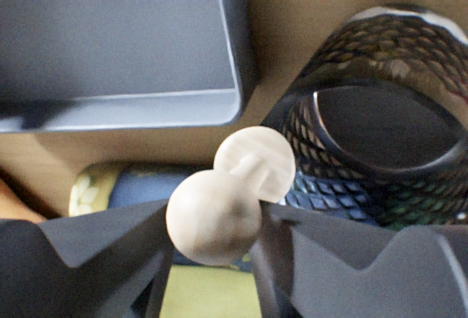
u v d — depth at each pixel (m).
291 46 0.314
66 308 0.054
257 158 0.155
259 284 0.103
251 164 0.136
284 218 0.089
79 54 0.350
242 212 0.079
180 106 0.329
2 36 0.362
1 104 0.382
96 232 0.074
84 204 0.347
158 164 0.361
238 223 0.079
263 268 0.100
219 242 0.079
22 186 0.414
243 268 0.338
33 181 0.409
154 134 0.363
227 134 0.347
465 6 0.280
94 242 0.068
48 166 0.399
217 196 0.079
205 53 0.326
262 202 0.106
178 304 0.366
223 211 0.078
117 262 0.071
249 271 0.337
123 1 0.327
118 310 0.072
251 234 0.081
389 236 0.076
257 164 0.141
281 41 0.314
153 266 0.093
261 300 0.101
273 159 0.162
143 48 0.336
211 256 0.080
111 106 0.347
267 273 0.097
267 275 0.097
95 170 0.362
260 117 0.336
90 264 0.060
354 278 0.057
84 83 0.358
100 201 0.343
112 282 0.069
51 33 0.350
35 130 0.343
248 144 0.162
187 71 0.334
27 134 0.393
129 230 0.076
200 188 0.080
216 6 0.313
